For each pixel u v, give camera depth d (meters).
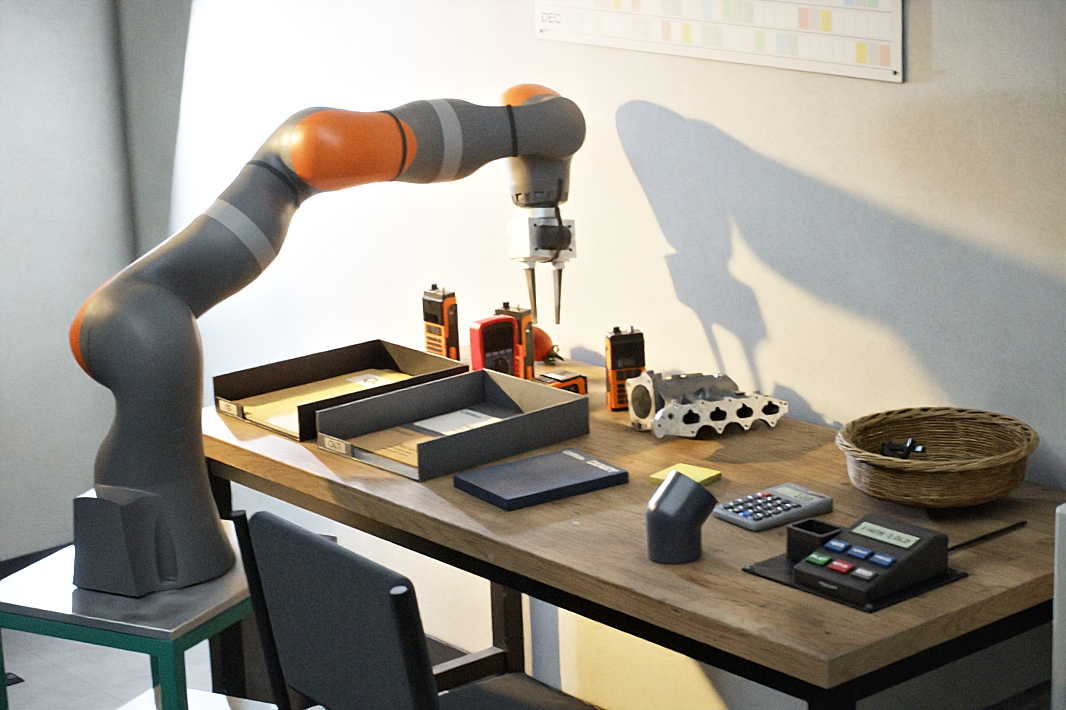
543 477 3.597
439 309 4.275
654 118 4.046
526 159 4.012
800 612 3.079
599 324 4.260
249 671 4.550
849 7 3.654
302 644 3.302
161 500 3.705
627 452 3.763
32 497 5.400
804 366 3.889
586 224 4.234
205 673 4.969
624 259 4.175
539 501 3.536
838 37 3.683
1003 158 3.490
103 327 3.649
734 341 4.003
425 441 3.651
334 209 4.818
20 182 5.244
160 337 3.628
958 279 3.602
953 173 3.569
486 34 4.343
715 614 3.085
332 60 4.724
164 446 3.682
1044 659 3.616
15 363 5.314
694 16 3.915
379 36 4.591
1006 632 3.196
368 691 3.183
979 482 3.345
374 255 4.743
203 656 5.059
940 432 3.581
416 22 4.494
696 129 3.974
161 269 3.738
